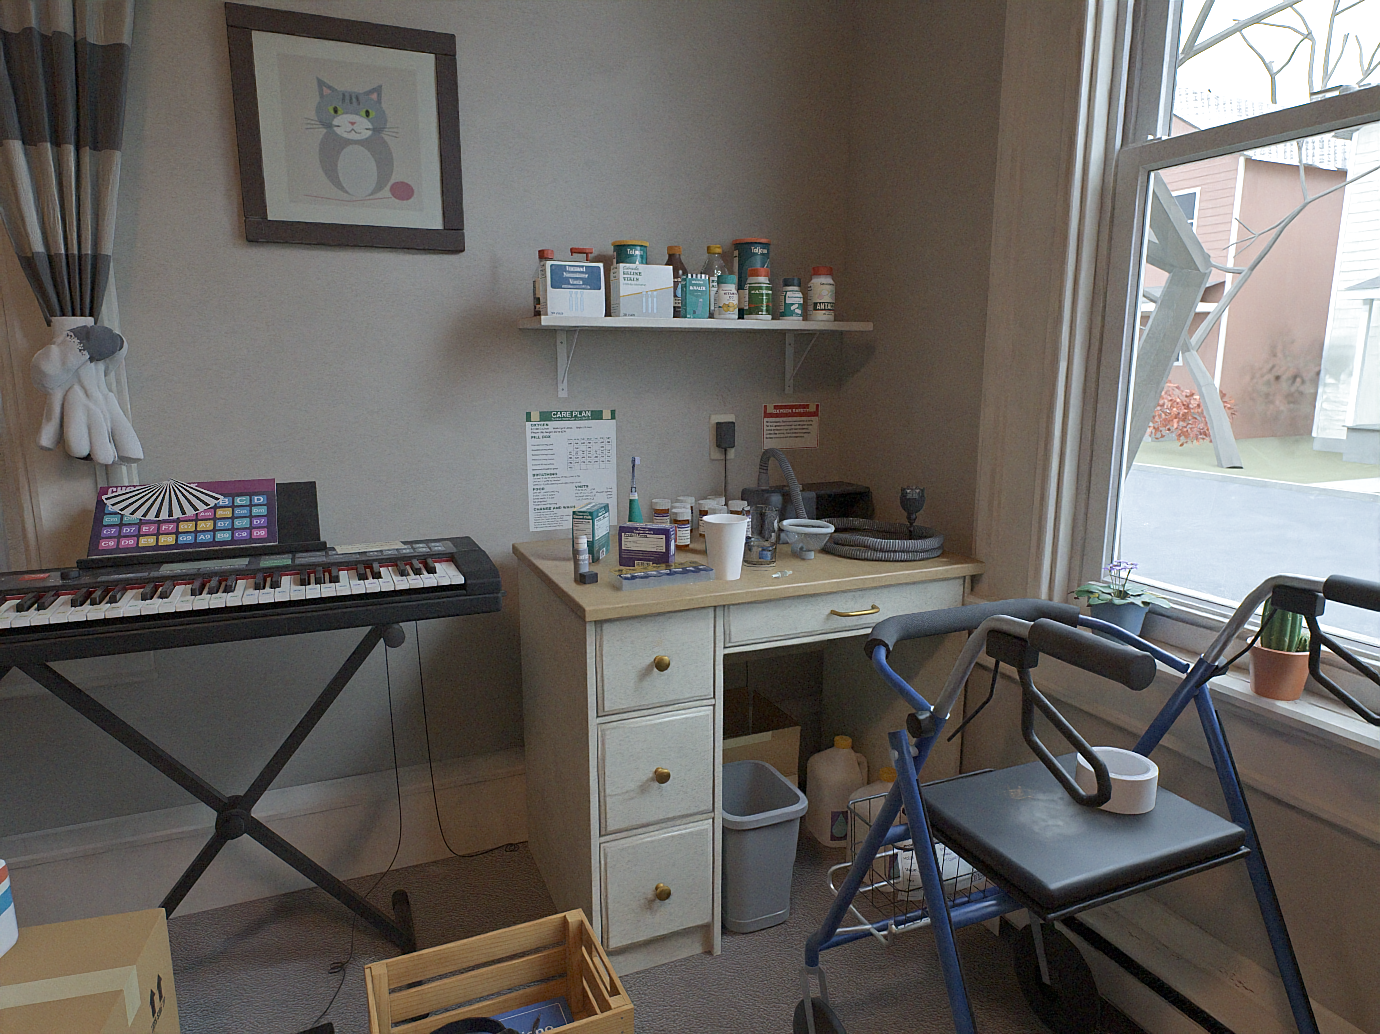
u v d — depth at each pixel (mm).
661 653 1571
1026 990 1587
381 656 1959
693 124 2031
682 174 2041
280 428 1797
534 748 1976
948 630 1318
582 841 1640
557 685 1730
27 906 1748
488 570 1532
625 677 1551
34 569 1658
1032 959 1567
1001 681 1843
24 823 1737
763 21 2055
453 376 1915
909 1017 1580
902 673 2059
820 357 2274
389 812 2009
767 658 2372
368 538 1904
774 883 1800
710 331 2138
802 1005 1395
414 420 1899
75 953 1224
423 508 1939
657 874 1650
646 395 2101
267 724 1887
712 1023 1566
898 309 2067
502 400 1967
